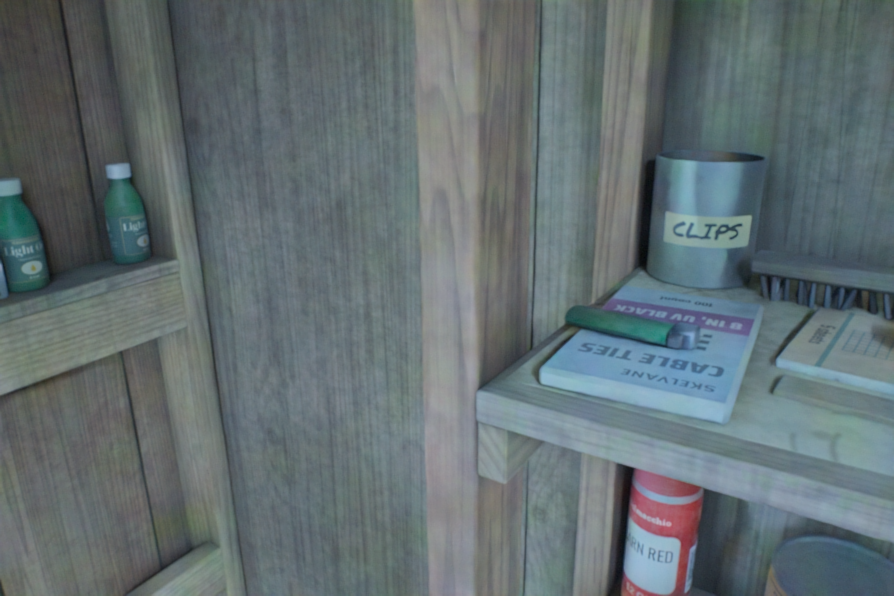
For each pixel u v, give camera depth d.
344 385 0.936
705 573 0.713
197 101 0.938
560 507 0.793
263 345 1.008
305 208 0.882
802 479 0.289
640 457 0.328
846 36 0.517
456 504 0.410
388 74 0.755
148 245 0.990
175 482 1.171
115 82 0.965
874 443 0.314
